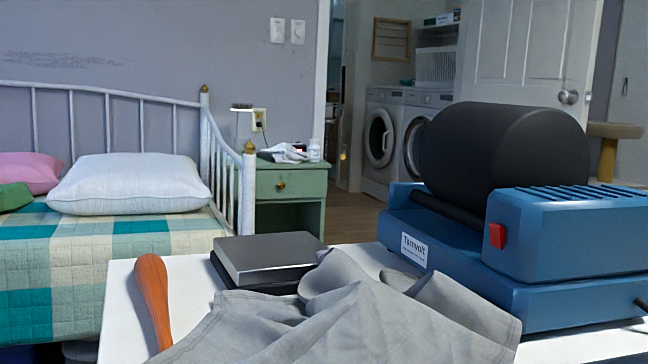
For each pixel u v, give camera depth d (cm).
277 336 32.3
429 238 48.9
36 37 213.9
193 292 44.6
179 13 230.8
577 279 39.3
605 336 40.1
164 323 35.7
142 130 231.4
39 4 212.1
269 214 259.9
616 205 38.8
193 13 232.8
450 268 45.3
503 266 38.8
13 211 162.9
